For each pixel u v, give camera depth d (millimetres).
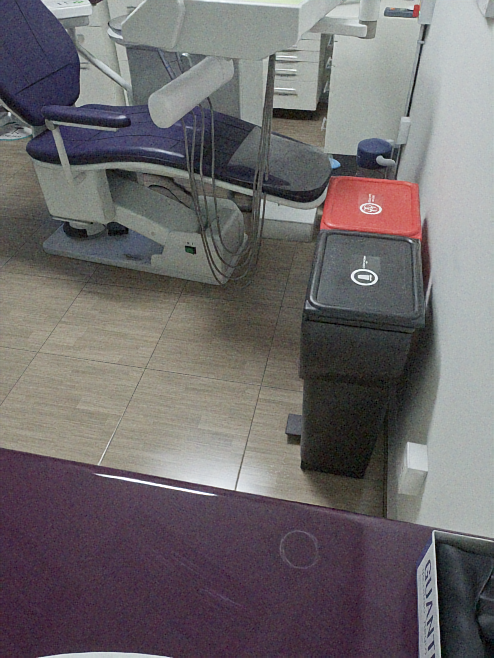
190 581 477
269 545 501
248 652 434
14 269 2377
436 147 1558
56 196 2124
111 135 1946
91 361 1946
